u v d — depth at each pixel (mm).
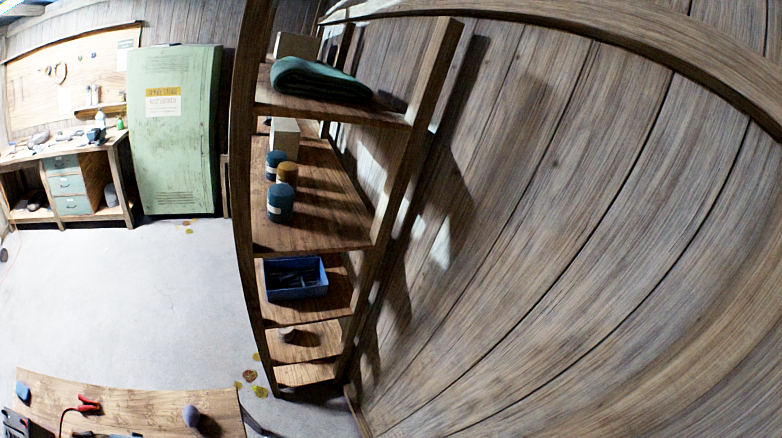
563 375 347
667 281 221
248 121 403
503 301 477
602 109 297
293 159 1025
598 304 312
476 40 499
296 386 1198
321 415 1212
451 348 608
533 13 325
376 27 938
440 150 633
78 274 967
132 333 1009
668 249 223
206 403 545
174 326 1237
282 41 1147
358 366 1211
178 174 1752
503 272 479
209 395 572
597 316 311
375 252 779
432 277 675
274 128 930
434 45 487
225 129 2160
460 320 582
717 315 125
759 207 100
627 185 277
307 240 684
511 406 434
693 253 190
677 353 163
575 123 340
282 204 666
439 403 644
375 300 984
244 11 284
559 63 345
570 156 355
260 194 778
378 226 728
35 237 738
